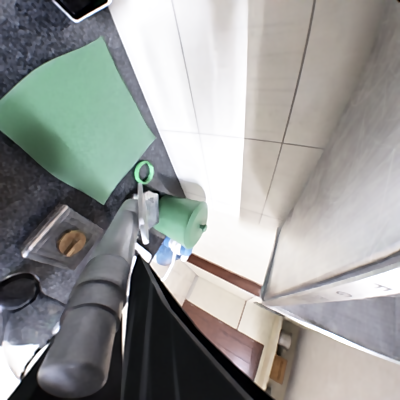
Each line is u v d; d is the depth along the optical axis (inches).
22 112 7.92
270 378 106.66
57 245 10.27
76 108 10.30
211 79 11.14
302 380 95.18
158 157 19.49
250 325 139.87
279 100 10.20
